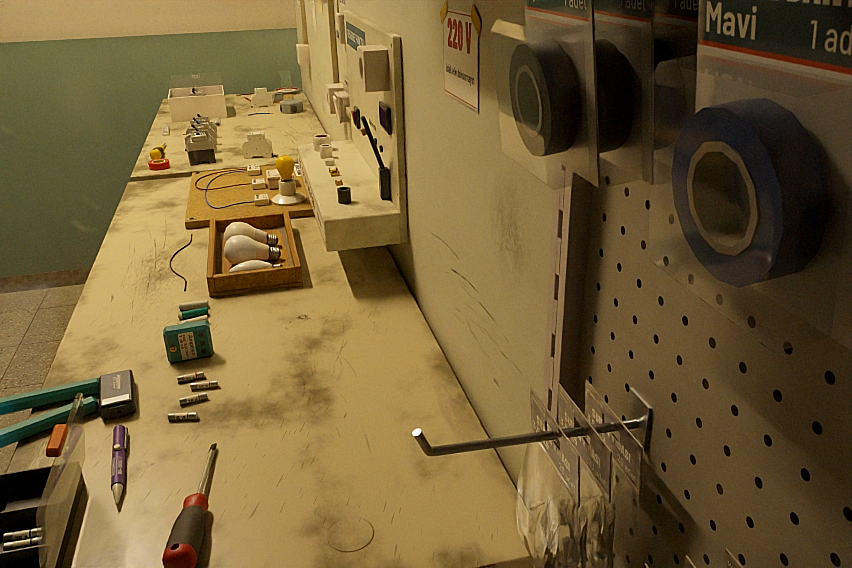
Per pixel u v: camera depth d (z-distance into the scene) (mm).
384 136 1347
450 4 880
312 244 1540
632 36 335
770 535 351
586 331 529
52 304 3244
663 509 451
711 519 399
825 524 313
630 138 360
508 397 849
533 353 747
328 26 2076
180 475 874
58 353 1148
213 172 1989
